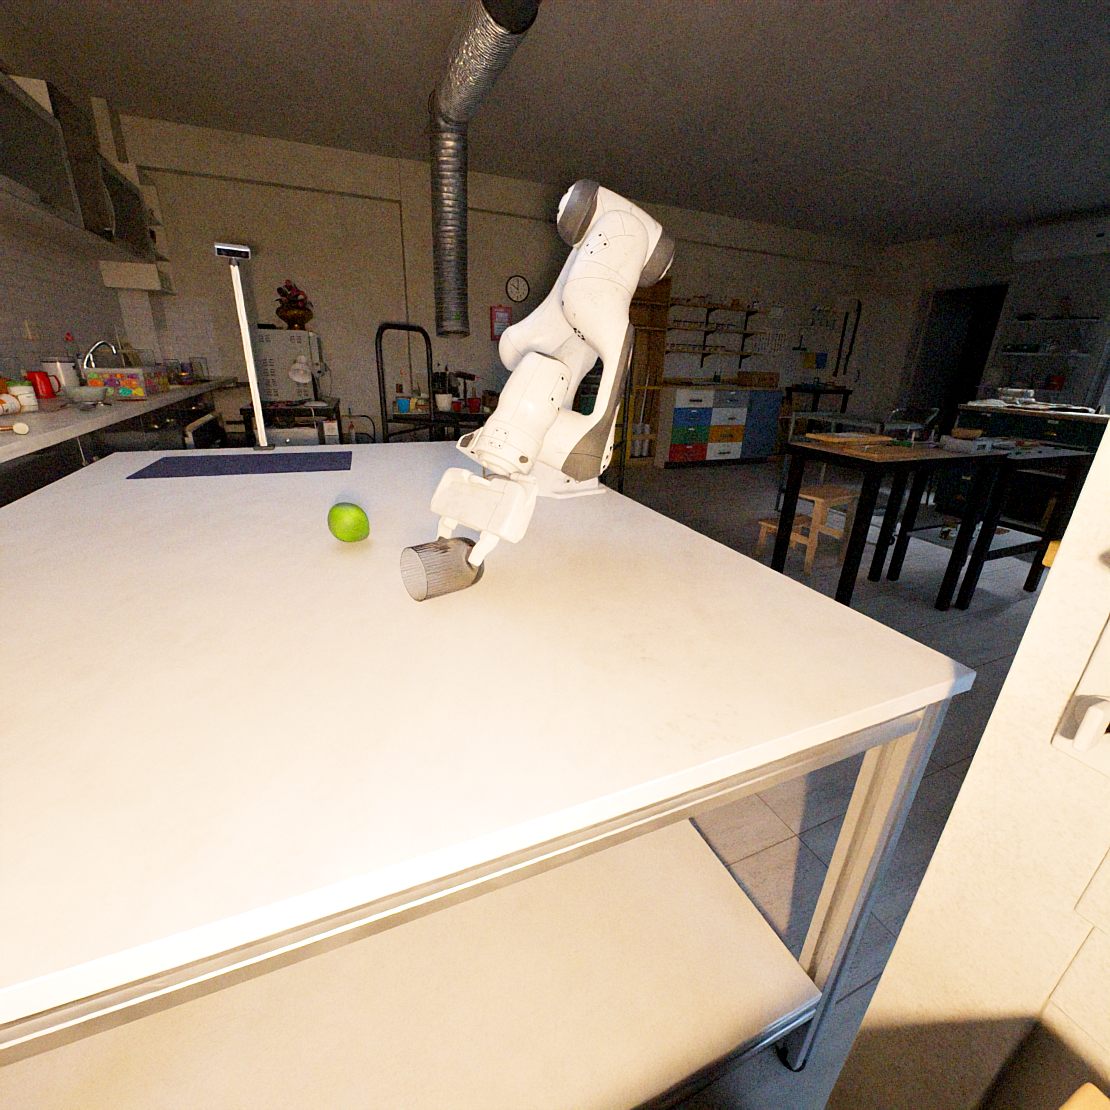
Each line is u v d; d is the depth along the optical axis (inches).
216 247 57.25
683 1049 27.48
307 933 13.57
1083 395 190.13
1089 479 13.07
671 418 215.16
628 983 30.41
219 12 92.10
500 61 88.22
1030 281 201.08
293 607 26.21
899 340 251.10
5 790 14.84
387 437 105.77
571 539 37.51
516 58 104.60
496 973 30.68
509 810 14.95
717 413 221.69
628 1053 27.25
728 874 37.23
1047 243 188.86
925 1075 19.05
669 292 205.67
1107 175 149.82
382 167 161.22
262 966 13.07
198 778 15.60
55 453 55.35
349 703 19.23
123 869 12.76
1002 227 207.31
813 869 47.78
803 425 250.12
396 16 92.31
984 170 151.59
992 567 124.30
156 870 12.78
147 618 24.61
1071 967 14.49
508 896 35.17
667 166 160.57
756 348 246.73
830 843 50.47
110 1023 11.87
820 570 118.66
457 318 132.10
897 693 20.98
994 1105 17.47
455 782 15.86
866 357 251.60
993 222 203.19
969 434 86.97
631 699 20.06
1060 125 121.59
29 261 97.73
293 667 21.27
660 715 19.21
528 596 28.37
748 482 204.59
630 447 226.11
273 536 35.97
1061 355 190.13
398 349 185.03
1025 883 15.37
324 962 30.86
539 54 102.92
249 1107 24.63
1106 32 87.46
